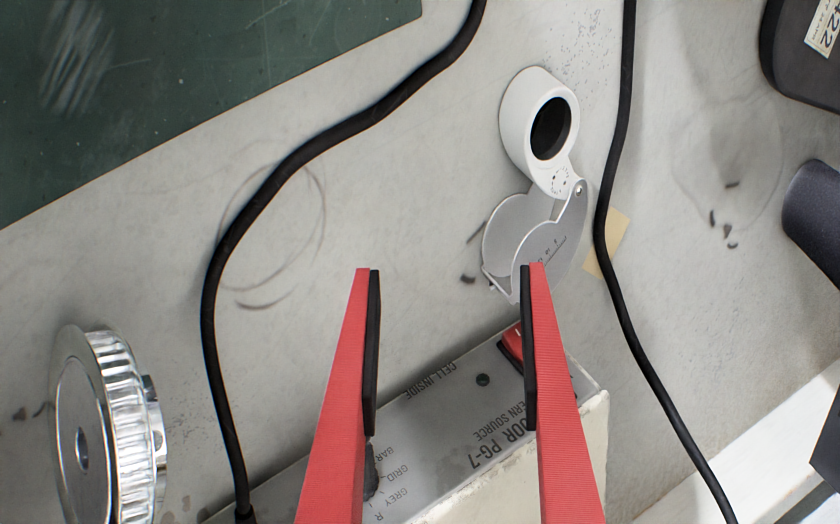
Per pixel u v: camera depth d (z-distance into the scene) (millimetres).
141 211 456
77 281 447
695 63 643
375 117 509
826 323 850
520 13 547
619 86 611
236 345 514
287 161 489
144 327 478
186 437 514
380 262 552
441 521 542
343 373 242
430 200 557
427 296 581
